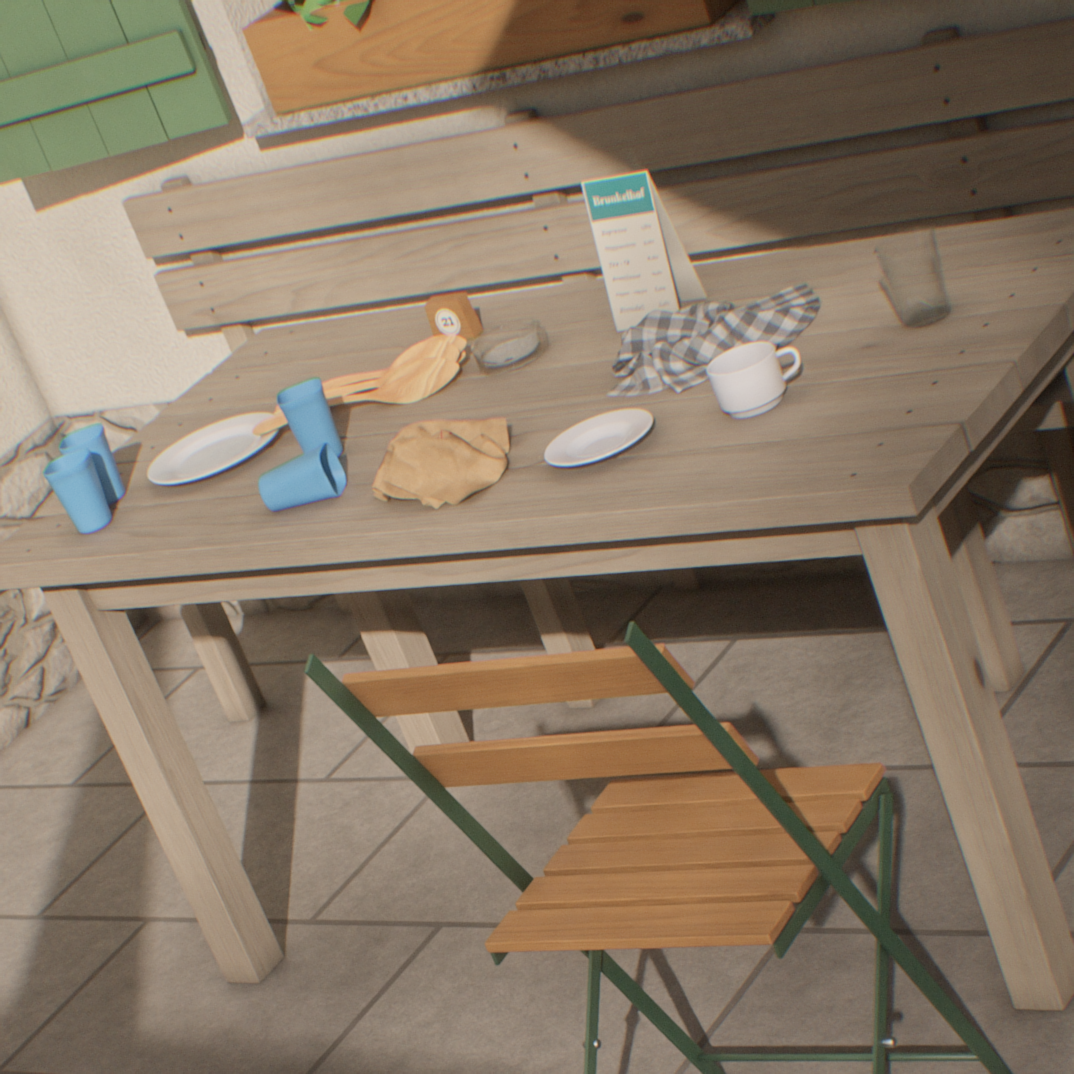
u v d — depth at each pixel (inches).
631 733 123.83
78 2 196.15
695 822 135.22
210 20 197.10
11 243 218.82
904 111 171.69
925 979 134.73
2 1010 186.60
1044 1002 145.17
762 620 194.33
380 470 149.62
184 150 204.84
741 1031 153.82
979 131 171.08
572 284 169.22
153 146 206.11
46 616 226.57
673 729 122.70
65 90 199.57
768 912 126.21
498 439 150.58
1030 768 165.75
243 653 210.38
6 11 198.57
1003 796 140.07
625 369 152.62
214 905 175.04
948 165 172.22
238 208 202.52
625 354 152.48
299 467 153.02
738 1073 150.64
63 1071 176.89
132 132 200.22
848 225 178.07
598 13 178.27
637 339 152.06
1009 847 140.74
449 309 167.12
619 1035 157.79
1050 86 166.02
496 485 146.90
